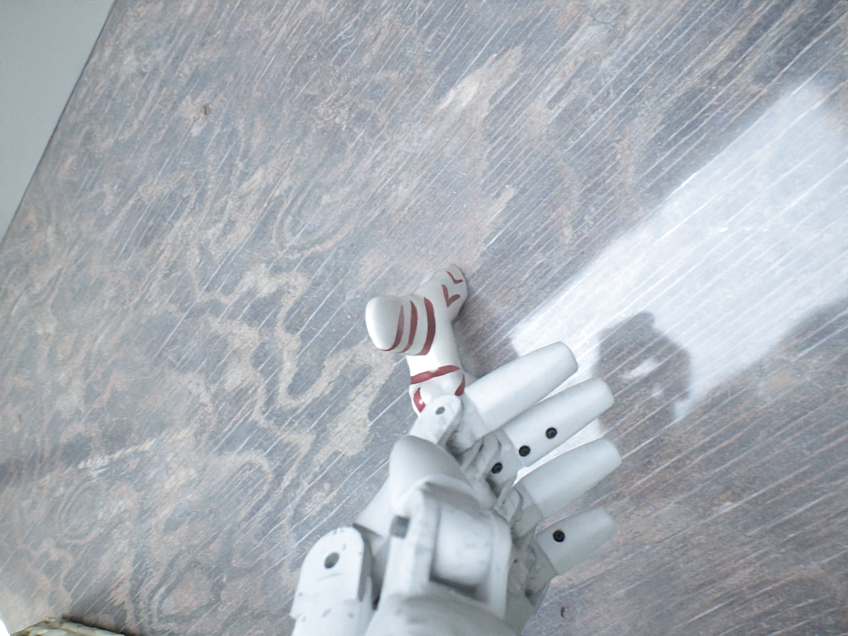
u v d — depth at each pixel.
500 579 0.072
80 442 0.467
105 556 0.454
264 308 0.348
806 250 0.203
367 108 0.302
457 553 0.072
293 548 0.343
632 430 0.237
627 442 0.239
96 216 0.441
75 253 0.459
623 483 0.240
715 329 0.220
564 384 0.252
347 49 0.307
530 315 0.259
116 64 0.420
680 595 0.230
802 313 0.205
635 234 0.234
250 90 0.347
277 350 0.344
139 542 0.428
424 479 0.085
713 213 0.219
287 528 0.345
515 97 0.259
